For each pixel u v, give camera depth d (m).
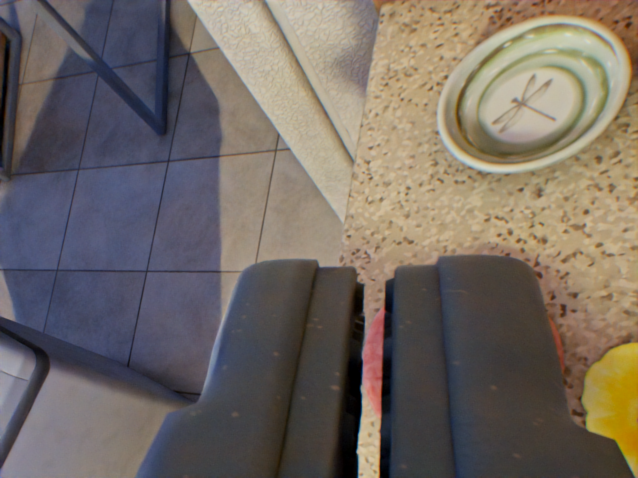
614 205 0.384
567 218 0.394
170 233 1.691
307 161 0.815
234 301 0.055
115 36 1.944
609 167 0.390
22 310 1.892
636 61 0.396
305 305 0.052
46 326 1.833
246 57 0.639
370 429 0.422
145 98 1.834
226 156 1.657
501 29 0.439
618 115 0.394
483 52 0.420
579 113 0.395
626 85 0.374
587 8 0.416
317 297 0.053
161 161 1.758
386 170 0.455
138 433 1.244
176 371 1.590
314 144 0.773
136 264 1.724
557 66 0.407
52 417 1.040
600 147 0.394
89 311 1.768
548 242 0.396
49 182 1.952
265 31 0.600
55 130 1.986
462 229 0.422
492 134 0.417
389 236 0.444
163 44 1.807
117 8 1.964
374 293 0.440
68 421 1.074
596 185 0.391
